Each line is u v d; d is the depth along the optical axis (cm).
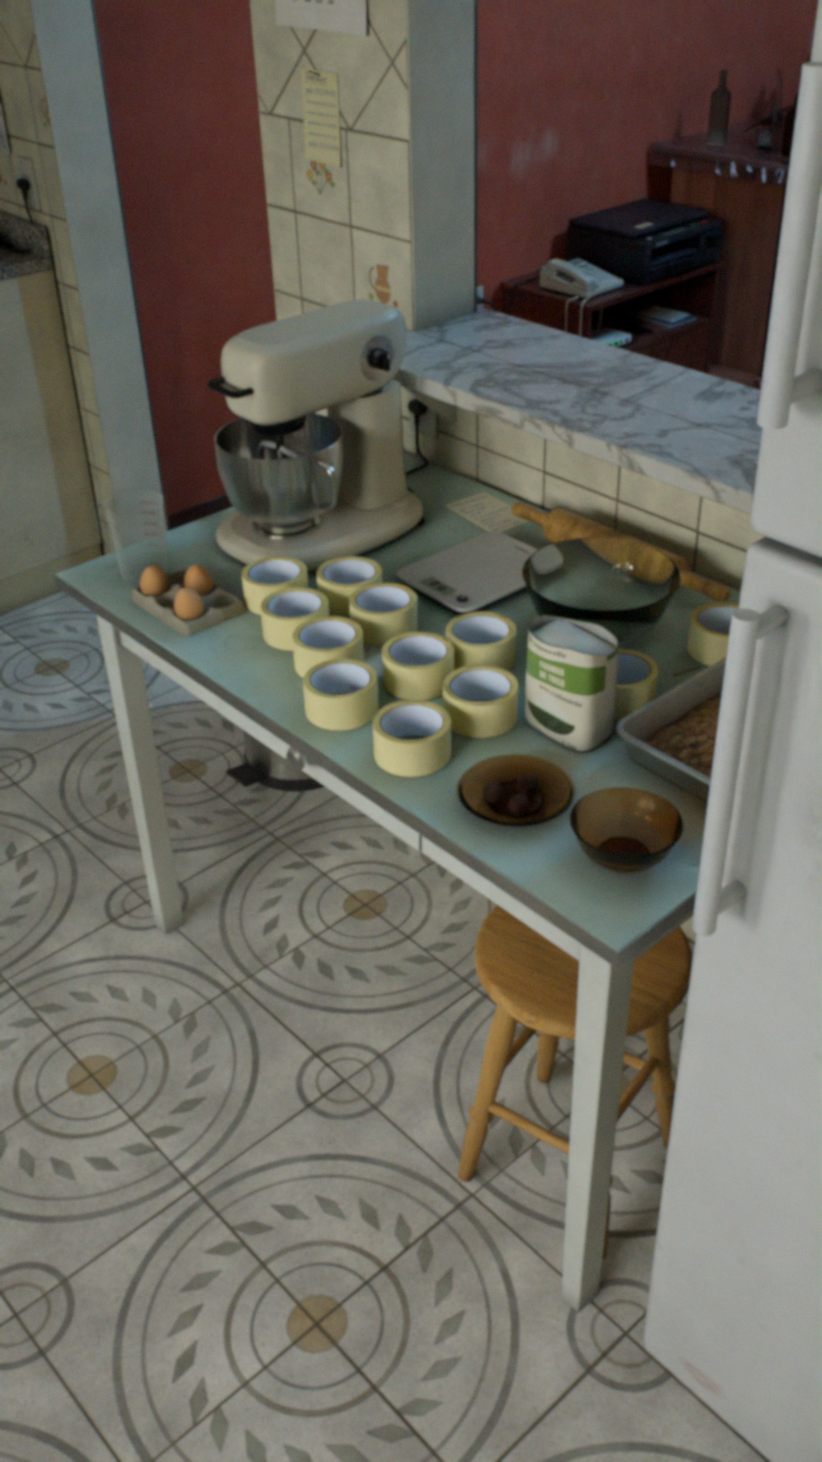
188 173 346.1
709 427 193.3
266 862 265.4
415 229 223.8
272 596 190.2
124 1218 198.1
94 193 311.7
